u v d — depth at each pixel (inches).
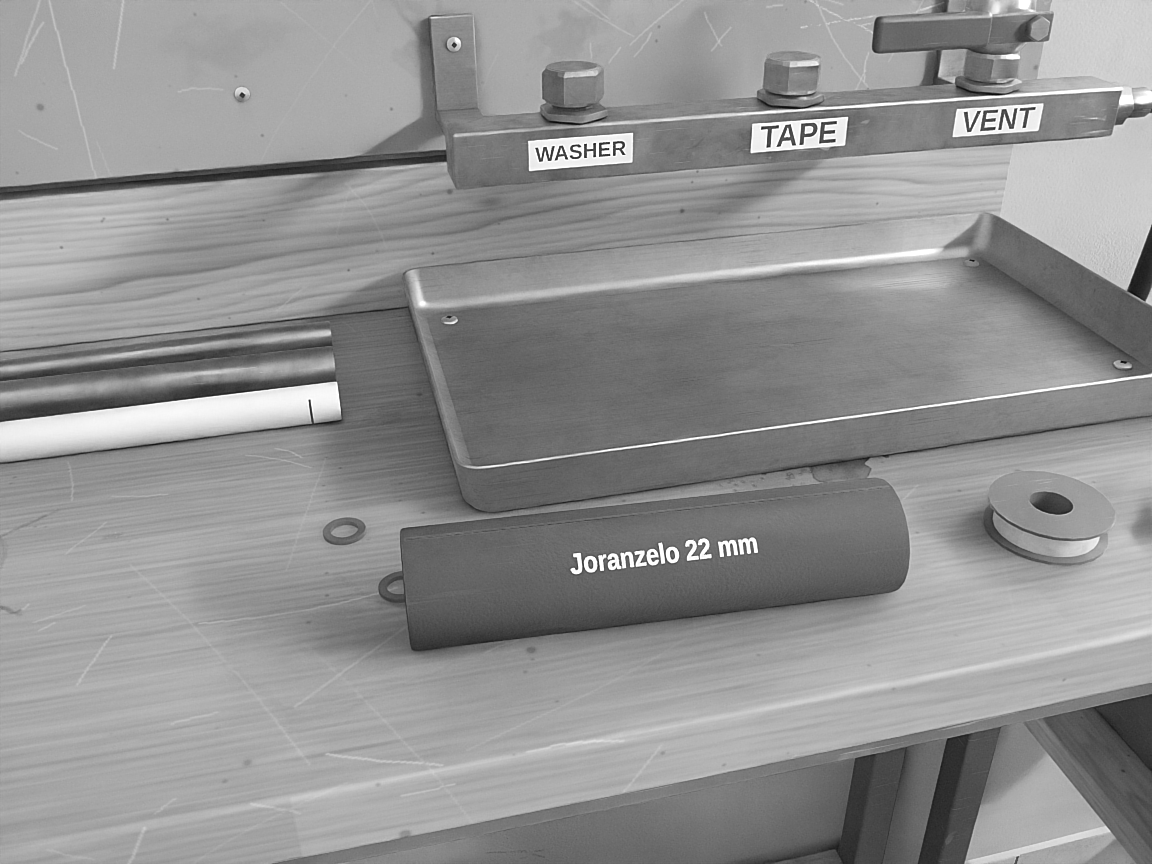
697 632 16.51
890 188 28.50
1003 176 29.14
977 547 18.27
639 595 15.79
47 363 23.46
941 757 42.37
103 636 16.54
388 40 23.28
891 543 16.27
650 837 40.48
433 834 16.36
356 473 20.45
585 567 15.60
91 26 21.76
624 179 26.62
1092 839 47.56
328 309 26.44
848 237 28.42
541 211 26.52
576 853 39.92
